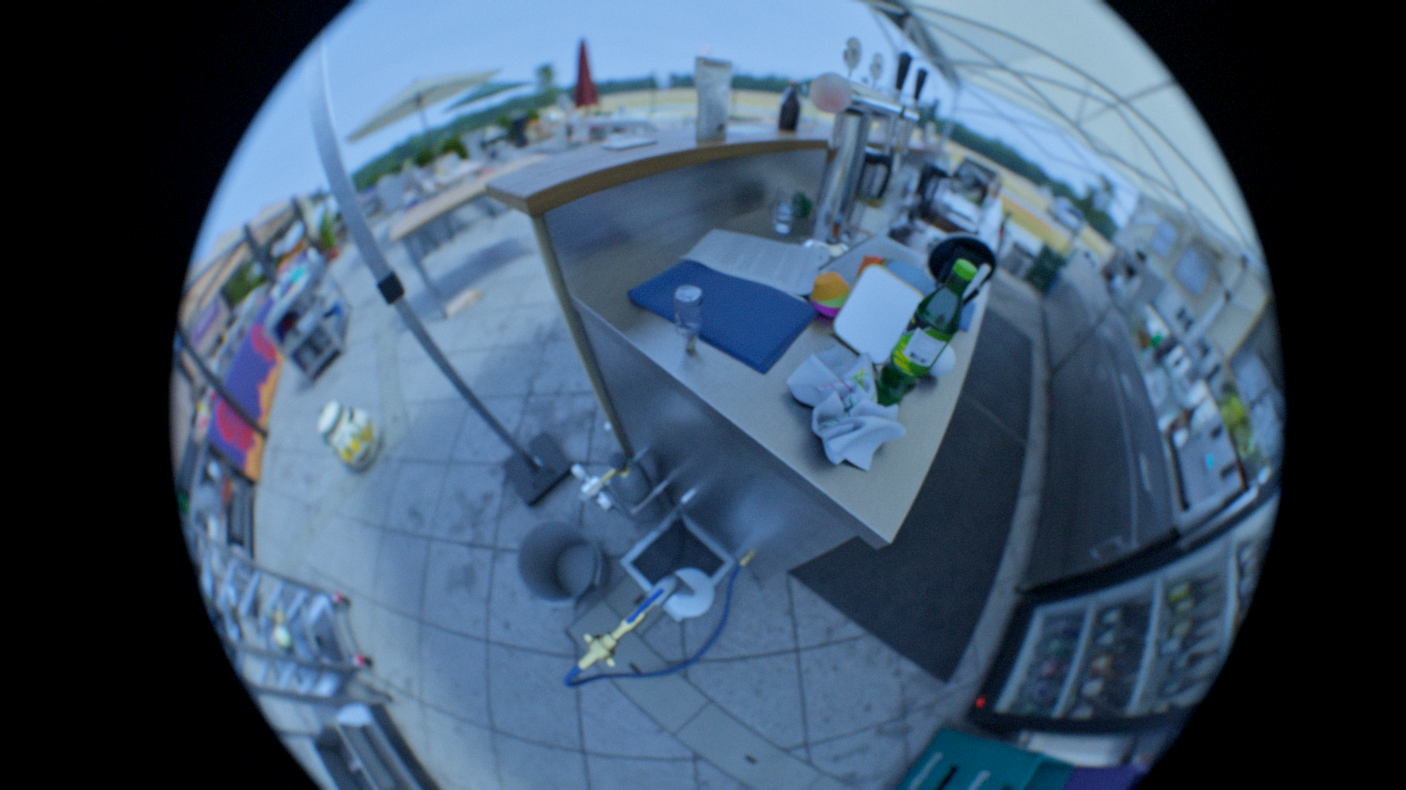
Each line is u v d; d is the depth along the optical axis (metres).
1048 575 0.833
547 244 0.476
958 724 0.690
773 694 0.848
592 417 1.449
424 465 1.211
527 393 1.505
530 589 0.791
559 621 0.938
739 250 0.673
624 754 0.670
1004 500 1.283
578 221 0.478
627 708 0.784
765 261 0.652
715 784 0.623
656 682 0.854
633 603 1.014
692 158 0.503
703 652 0.920
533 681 0.783
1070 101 1.008
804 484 0.390
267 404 1.087
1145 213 1.109
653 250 0.659
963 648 0.892
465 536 1.059
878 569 1.115
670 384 0.484
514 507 1.168
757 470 0.464
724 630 0.982
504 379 1.549
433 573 0.934
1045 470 1.394
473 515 1.118
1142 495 0.504
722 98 0.484
